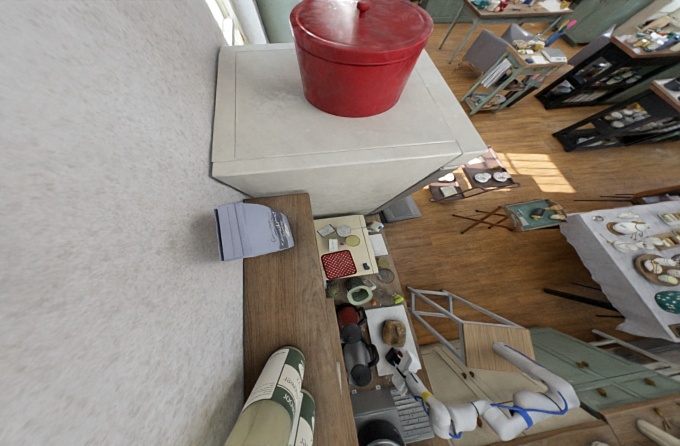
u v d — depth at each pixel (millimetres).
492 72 2370
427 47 3590
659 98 1896
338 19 270
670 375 1404
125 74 206
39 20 144
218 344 269
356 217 999
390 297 1089
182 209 251
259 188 412
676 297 1199
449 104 400
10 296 108
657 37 2091
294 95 398
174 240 228
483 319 1815
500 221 2006
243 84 407
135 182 194
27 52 134
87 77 169
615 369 1196
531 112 2967
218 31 491
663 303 1224
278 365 275
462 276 1965
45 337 118
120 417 147
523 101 3063
